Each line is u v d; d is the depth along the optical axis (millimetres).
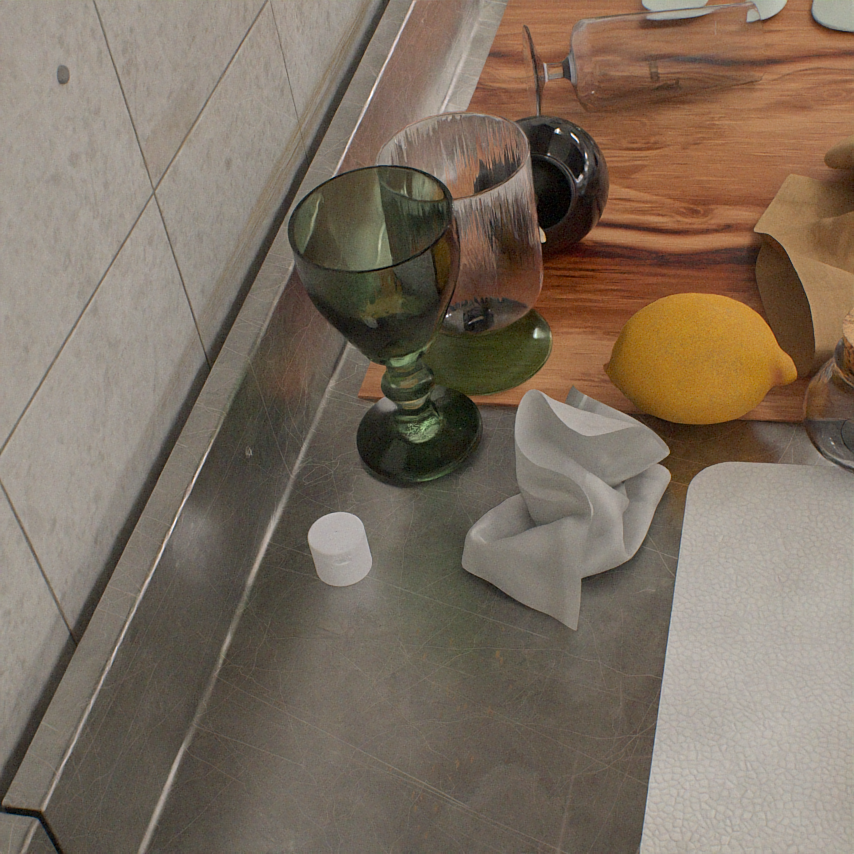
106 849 717
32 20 690
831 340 889
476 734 774
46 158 708
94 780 701
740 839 709
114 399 787
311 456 934
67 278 734
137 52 789
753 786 727
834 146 1038
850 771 726
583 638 807
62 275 729
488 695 790
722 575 820
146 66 800
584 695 781
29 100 691
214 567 819
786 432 892
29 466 710
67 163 727
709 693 768
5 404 687
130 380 803
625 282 1005
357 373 983
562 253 1036
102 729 706
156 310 828
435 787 755
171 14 824
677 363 858
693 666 781
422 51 1134
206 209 882
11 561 699
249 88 931
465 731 776
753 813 717
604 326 977
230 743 791
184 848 751
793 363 876
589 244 1039
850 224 960
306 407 941
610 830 725
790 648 780
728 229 1029
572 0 1274
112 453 788
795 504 848
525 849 724
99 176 758
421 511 889
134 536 765
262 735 792
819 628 787
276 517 900
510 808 741
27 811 660
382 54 1063
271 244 980
